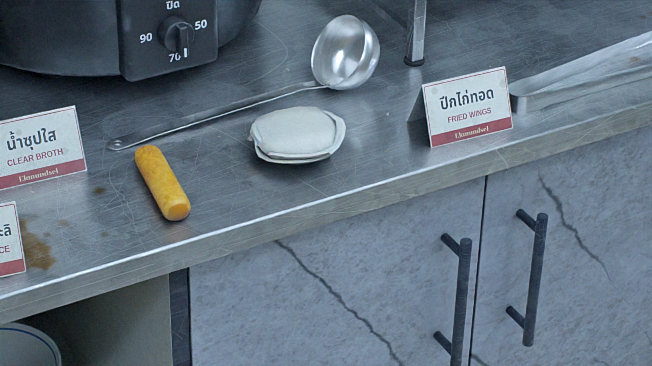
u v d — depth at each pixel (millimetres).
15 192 1452
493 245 1670
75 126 1473
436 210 1600
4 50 1572
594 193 1708
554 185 1669
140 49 1545
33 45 1555
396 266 1613
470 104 1538
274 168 1493
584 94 1611
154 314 1538
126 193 1455
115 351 1693
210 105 1583
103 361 1745
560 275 1750
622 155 1699
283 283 1546
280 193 1460
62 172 1474
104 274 1370
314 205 1451
